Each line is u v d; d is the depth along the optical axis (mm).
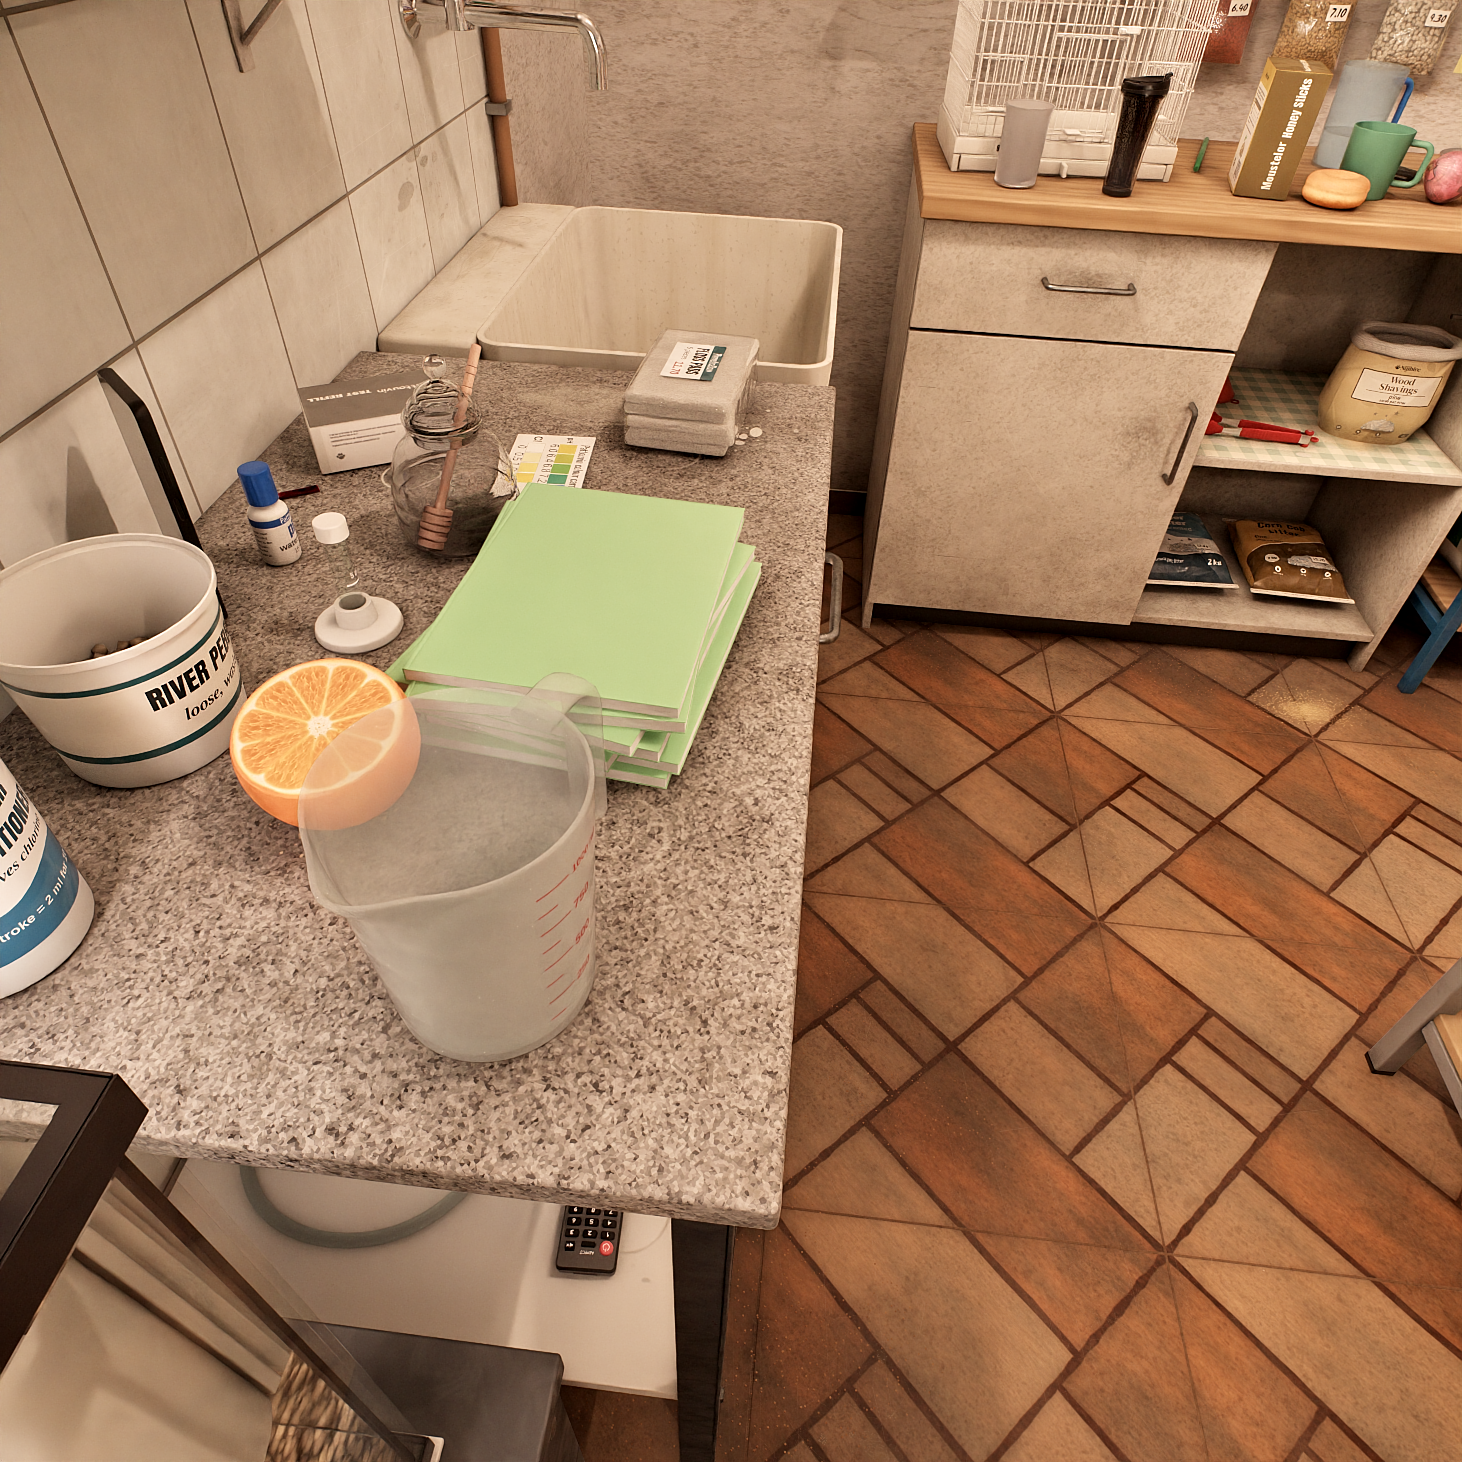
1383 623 1993
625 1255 809
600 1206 436
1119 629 2120
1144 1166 1296
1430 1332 1162
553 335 1372
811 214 2017
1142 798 1790
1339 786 1829
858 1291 1174
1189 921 1590
